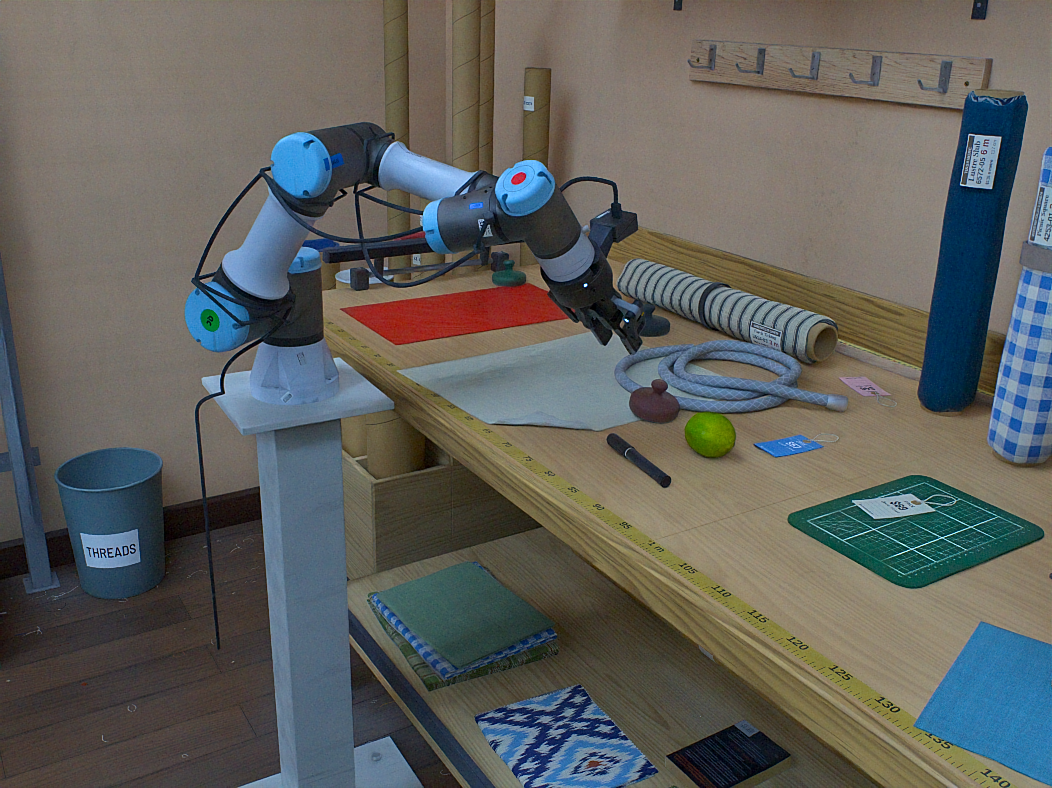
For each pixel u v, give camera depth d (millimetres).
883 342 1687
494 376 1534
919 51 1580
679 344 1721
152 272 2615
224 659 2349
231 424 2863
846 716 825
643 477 1227
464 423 1371
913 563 1042
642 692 1858
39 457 2606
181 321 2695
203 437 2831
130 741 2080
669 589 1003
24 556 2655
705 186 2044
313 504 1518
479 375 1521
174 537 2864
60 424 2612
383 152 1259
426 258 2461
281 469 1473
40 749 2049
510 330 1770
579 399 1465
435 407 1424
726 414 1427
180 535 2871
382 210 2901
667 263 2126
